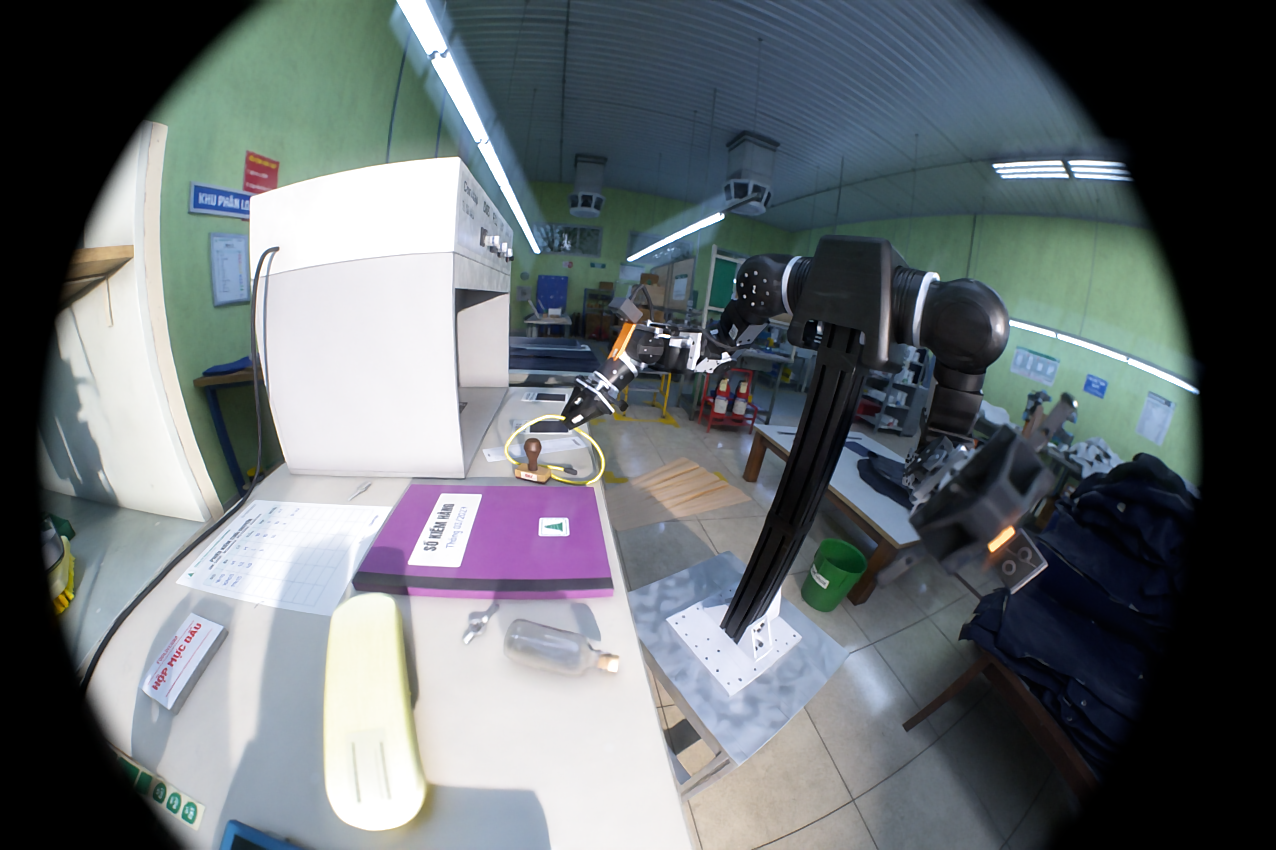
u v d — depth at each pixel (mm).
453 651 264
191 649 144
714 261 2704
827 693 915
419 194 328
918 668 945
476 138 1791
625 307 488
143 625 129
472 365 975
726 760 444
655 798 172
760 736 454
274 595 252
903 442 3950
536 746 201
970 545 105
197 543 258
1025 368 3267
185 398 857
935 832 376
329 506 411
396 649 213
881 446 2216
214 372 929
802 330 401
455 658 258
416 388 453
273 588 259
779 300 440
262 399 1466
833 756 702
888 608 1269
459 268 416
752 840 512
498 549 381
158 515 264
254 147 790
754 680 562
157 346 190
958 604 1238
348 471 487
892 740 703
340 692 165
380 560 328
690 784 544
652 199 8547
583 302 9766
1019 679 404
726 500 2080
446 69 956
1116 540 414
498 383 1017
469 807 148
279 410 409
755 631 606
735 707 510
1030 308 2959
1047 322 2694
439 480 523
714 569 859
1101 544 434
